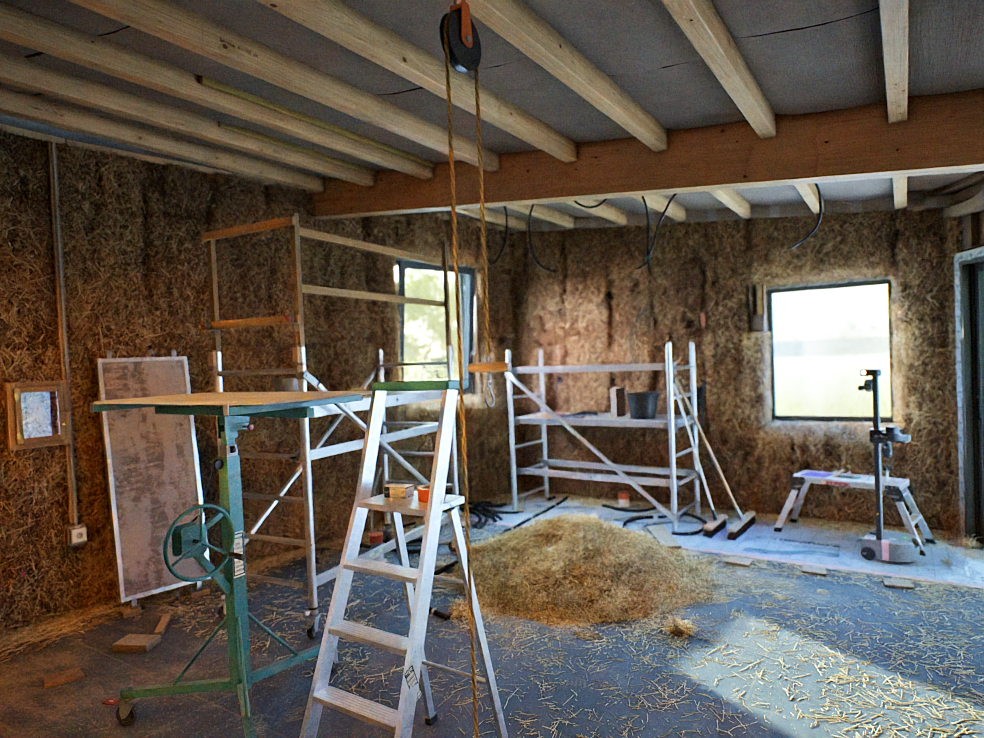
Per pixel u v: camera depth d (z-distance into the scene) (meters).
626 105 3.222
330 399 2.642
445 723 2.777
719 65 2.557
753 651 3.314
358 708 2.143
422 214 6.373
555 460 6.927
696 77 2.944
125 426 4.302
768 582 4.270
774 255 5.714
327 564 5.041
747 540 5.216
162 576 4.309
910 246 5.167
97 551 4.310
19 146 3.964
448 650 3.472
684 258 6.221
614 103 3.087
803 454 5.686
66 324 4.161
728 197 5.074
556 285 6.958
